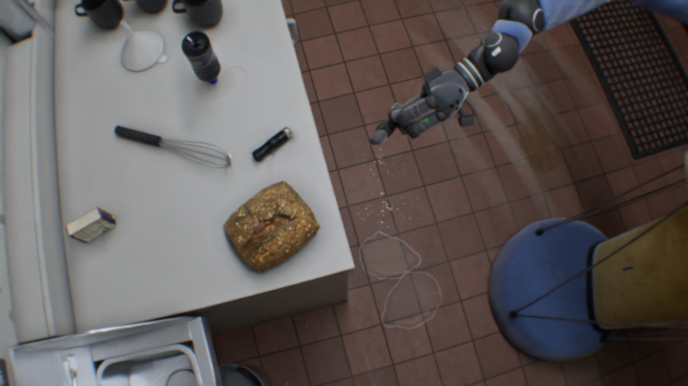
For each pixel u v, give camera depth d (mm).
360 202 1983
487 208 1971
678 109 2089
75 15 1182
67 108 1103
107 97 1108
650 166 2015
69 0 1198
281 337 1840
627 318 1414
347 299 1802
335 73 2146
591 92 2117
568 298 1684
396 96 2112
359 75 2142
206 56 977
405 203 1980
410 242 1936
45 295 890
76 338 869
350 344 1830
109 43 1152
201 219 1023
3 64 1042
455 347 1821
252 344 1833
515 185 1996
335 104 2104
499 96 2110
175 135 1077
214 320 1287
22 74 1033
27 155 974
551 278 1706
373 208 1976
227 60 1129
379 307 1868
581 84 2128
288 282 986
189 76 1119
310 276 989
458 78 859
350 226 1956
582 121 2076
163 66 1128
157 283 986
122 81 1119
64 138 1081
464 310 1860
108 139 1078
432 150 2042
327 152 2043
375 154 2039
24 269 904
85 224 948
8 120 1000
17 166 967
